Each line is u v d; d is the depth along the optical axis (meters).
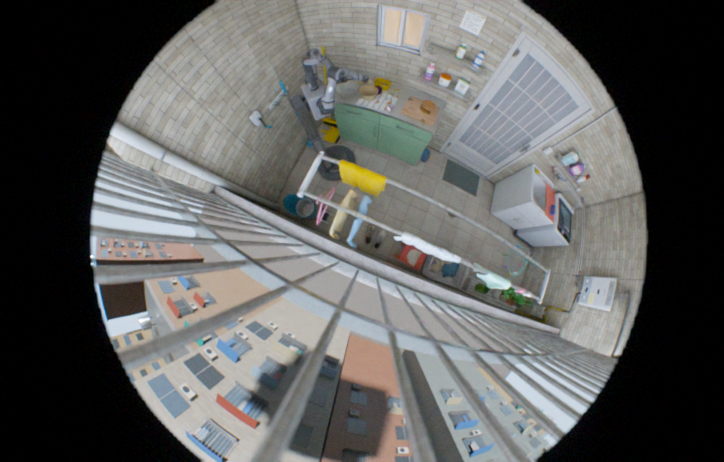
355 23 0.665
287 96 1.220
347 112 1.534
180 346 0.063
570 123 0.489
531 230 1.727
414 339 0.319
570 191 1.090
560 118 0.562
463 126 1.540
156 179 0.345
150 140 0.259
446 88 1.055
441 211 2.161
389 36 0.797
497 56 0.516
